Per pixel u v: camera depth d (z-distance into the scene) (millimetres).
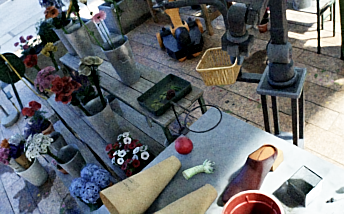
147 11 4547
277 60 1160
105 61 2171
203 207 900
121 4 4220
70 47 2393
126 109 2773
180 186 1055
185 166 1117
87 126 2067
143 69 1908
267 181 958
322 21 2914
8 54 3339
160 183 1014
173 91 1560
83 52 2213
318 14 2439
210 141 1171
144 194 962
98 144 1885
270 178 962
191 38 3303
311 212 828
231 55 941
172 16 3377
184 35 3132
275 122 1549
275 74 1209
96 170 1547
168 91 1536
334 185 863
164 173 1033
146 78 1816
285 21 1111
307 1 2511
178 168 1081
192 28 3525
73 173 1897
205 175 1057
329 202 829
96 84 1692
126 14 4331
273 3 1055
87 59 1600
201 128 1240
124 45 1658
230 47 919
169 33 3601
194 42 3252
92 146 1888
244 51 926
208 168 1062
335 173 892
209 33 3589
